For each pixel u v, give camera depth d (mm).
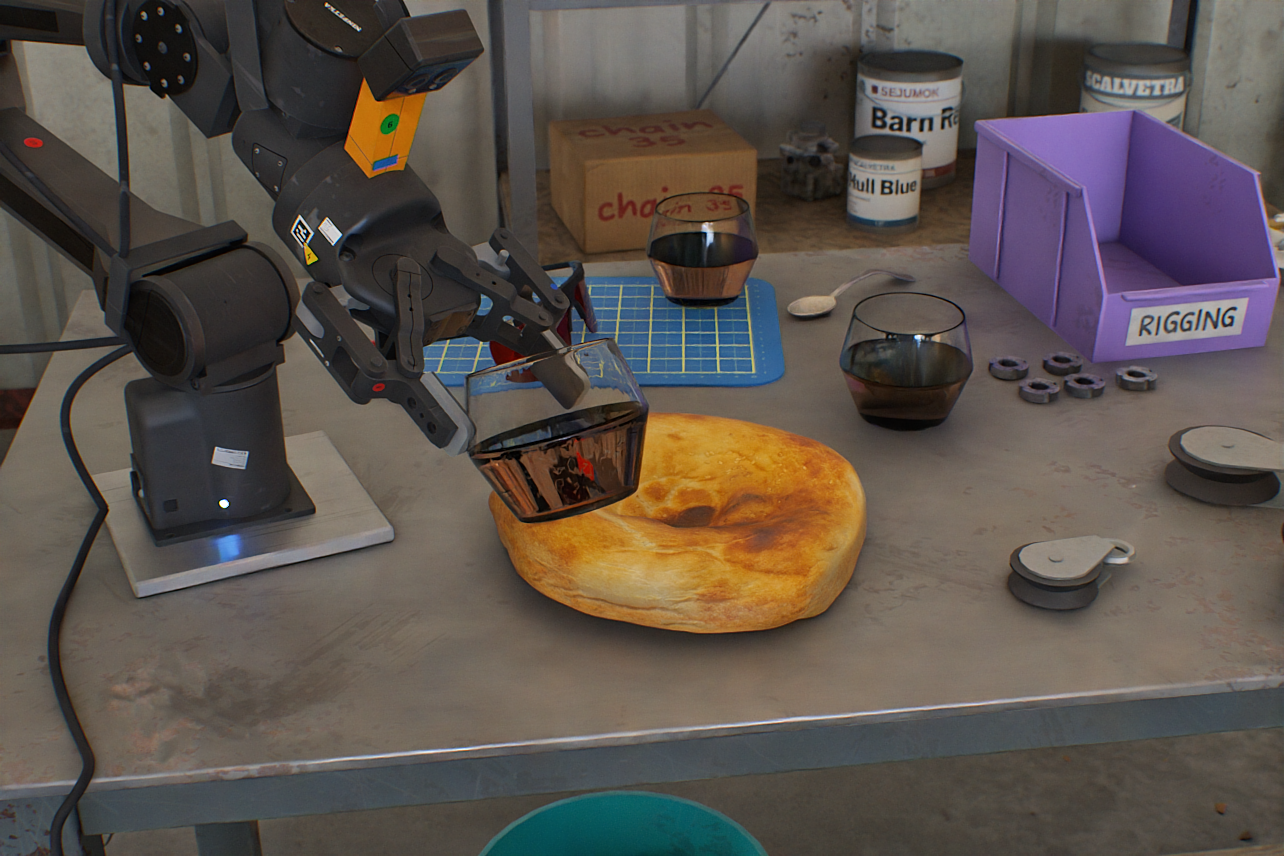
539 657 896
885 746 916
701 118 2631
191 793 869
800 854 2036
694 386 1211
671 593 896
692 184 2472
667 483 1028
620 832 1428
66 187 1008
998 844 2049
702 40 3082
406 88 801
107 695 868
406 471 1094
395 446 1128
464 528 1025
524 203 2374
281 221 855
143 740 833
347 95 838
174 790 867
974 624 922
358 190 836
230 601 950
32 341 3129
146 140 2993
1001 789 2146
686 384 1211
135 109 2969
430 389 806
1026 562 943
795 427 1149
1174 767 2184
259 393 987
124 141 918
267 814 881
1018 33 3147
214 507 1004
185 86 884
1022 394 1184
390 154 841
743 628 900
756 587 900
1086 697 864
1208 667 883
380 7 797
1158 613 931
